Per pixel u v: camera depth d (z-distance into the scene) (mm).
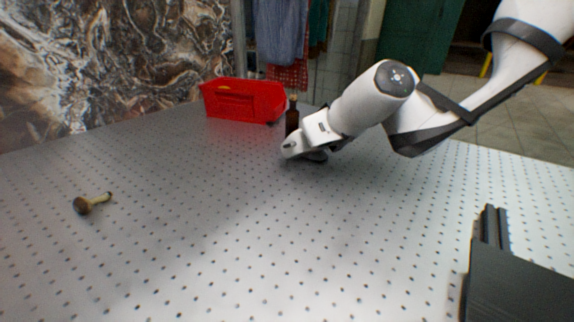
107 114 772
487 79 5517
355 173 585
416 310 314
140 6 753
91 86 716
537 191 545
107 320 293
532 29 347
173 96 935
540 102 4033
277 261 370
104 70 729
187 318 297
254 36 3009
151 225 424
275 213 459
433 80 5243
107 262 359
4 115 593
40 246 380
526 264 337
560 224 457
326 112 486
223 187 522
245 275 348
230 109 827
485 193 533
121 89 782
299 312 307
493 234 390
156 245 388
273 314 304
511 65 370
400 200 503
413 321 302
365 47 2277
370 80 377
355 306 316
